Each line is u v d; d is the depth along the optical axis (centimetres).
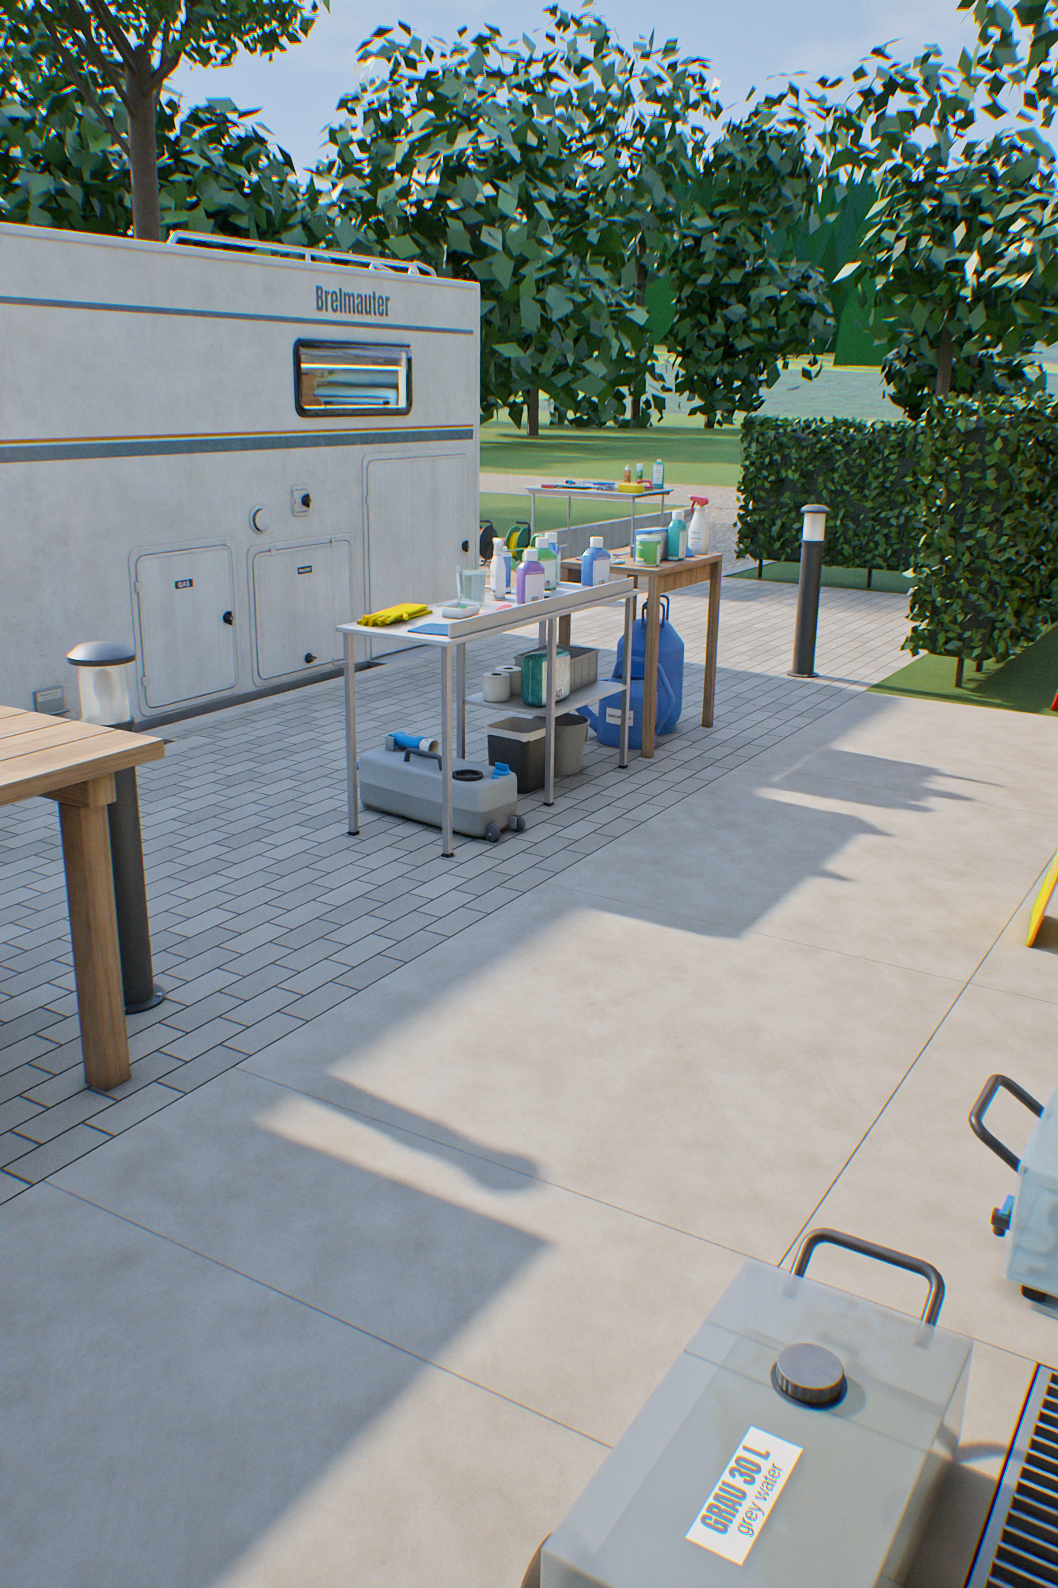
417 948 357.4
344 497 682.5
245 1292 222.0
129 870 311.2
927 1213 246.1
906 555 974.9
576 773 519.6
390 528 718.8
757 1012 323.9
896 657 752.5
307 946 357.6
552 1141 267.5
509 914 381.2
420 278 705.2
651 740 540.5
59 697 546.0
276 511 640.6
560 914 381.7
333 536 679.3
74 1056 298.0
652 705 535.7
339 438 671.3
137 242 542.1
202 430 590.7
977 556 651.0
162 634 589.5
